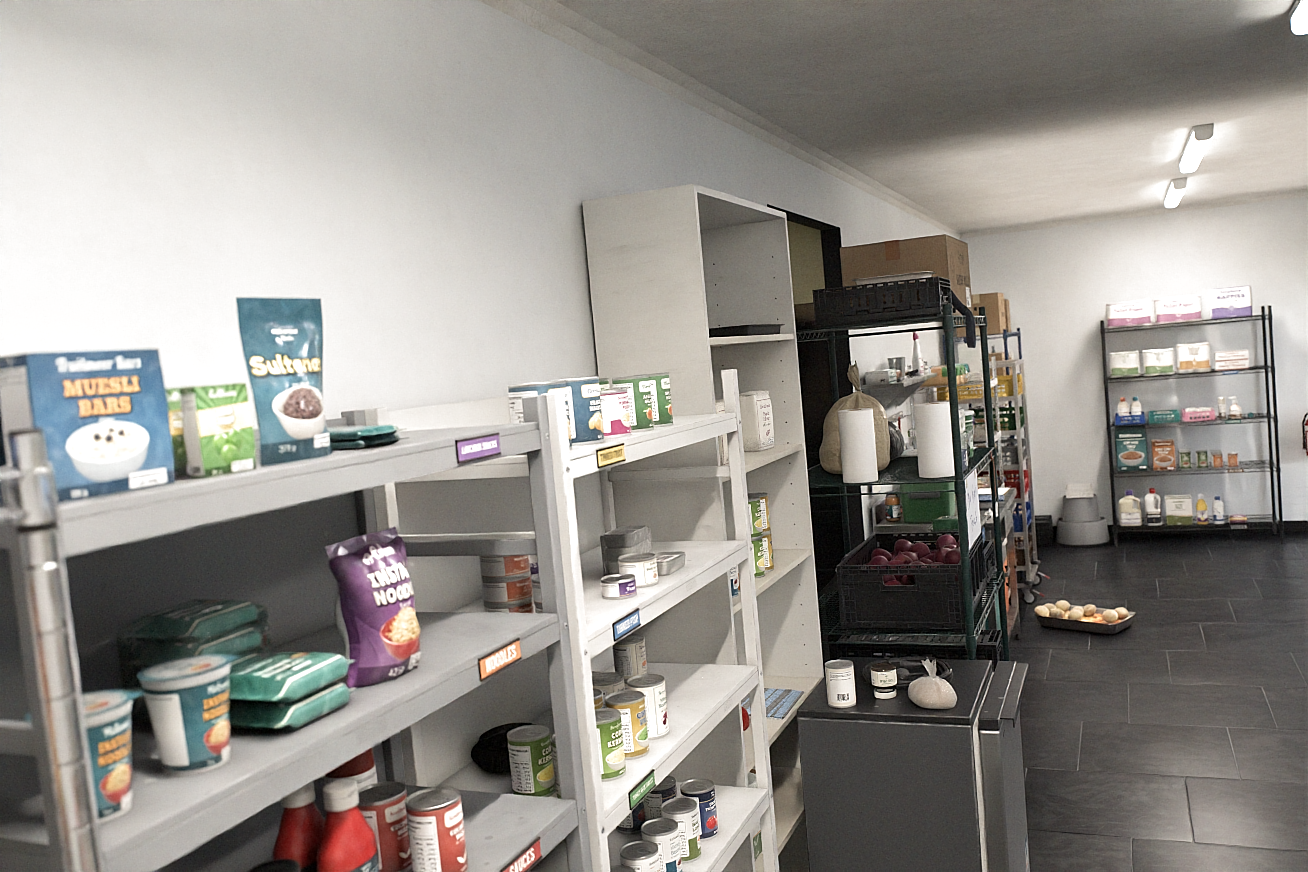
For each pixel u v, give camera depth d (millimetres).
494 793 1780
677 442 2202
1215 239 8734
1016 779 2988
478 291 2294
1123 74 3883
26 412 946
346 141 1923
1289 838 3743
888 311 3331
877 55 3330
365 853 1309
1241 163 6578
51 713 816
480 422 2213
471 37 2325
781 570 3114
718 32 2944
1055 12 3033
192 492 1054
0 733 943
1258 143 5822
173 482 1081
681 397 2689
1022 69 3676
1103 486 9241
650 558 2136
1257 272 8639
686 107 3495
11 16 1339
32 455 807
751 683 2534
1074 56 3557
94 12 1452
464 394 2223
